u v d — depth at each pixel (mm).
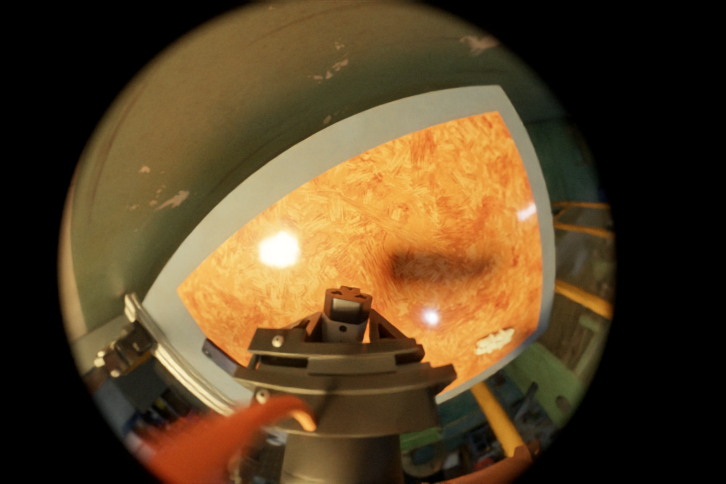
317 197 226
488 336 269
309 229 239
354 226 234
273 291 269
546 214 191
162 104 63
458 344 279
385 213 226
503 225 212
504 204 202
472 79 180
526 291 239
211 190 280
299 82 144
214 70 68
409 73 171
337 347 73
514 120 147
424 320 267
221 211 241
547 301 243
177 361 338
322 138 204
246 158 260
